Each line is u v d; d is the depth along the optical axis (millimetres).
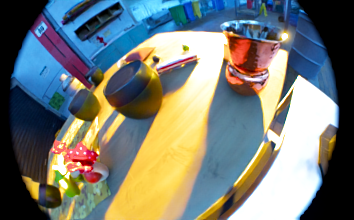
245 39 67
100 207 114
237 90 130
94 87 440
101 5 1303
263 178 143
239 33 103
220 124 135
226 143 118
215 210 350
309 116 137
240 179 449
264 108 118
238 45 79
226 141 120
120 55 2002
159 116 180
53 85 1496
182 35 377
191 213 85
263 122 110
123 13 1783
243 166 95
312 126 121
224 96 155
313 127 118
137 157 151
